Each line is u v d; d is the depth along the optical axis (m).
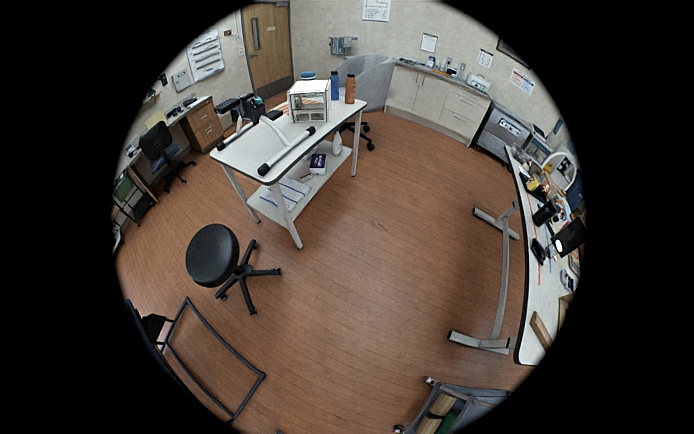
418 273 1.224
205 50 1.165
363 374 0.847
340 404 0.722
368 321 1.041
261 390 0.718
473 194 1.695
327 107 0.823
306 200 1.150
